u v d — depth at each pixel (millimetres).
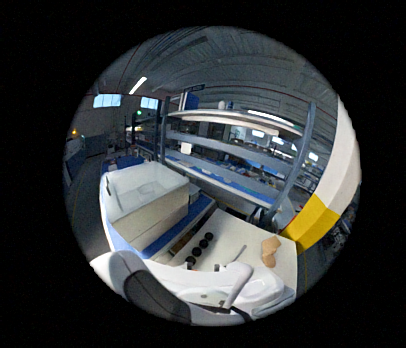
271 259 232
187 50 1130
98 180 1339
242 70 2025
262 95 3509
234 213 1546
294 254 230
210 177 1005
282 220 1605
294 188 3626
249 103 5213
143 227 241
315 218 283
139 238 228
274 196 670
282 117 2942
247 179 763
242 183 798
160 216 311
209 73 2633
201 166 979
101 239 472
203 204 645
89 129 1601
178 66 2045
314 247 766
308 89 1177
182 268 94
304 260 621
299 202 2423
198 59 1661
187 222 479
